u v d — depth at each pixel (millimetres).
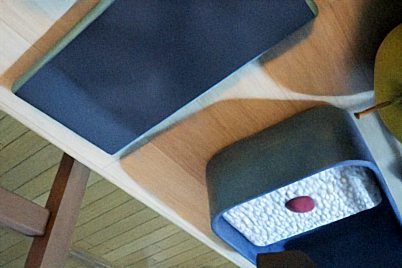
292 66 212
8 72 201
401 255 309
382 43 186
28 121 226
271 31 184
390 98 193
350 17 193
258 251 284
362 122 247
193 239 1680
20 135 1166
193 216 310
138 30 178
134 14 173
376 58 192
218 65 196
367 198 241
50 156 1241
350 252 335
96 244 1649
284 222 254
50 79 194
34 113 222
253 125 242
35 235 464
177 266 1849
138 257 1757
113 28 177
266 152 227
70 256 1699
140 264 1807
